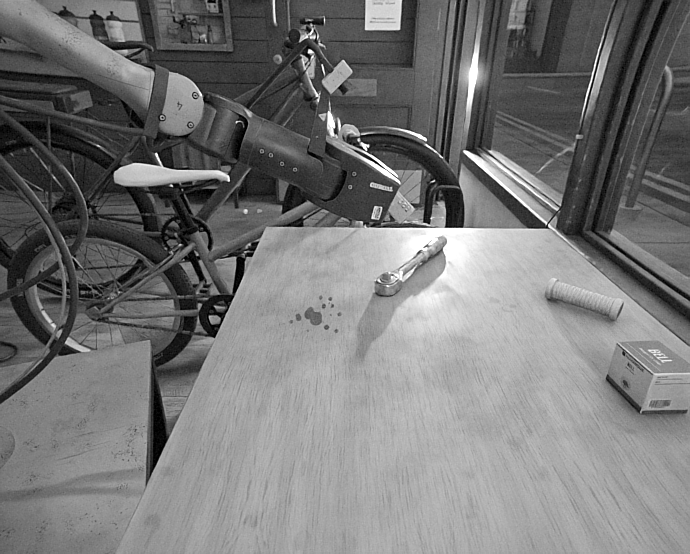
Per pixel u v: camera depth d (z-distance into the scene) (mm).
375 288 766
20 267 1262
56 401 641
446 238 1002
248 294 767
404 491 431
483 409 528
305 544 385
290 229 1045
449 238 1002
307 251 932
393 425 504
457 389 558
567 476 450
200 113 548
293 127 2805
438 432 496
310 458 463
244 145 582
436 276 833
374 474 447
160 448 829
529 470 454
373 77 2658
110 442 575
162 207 2934
